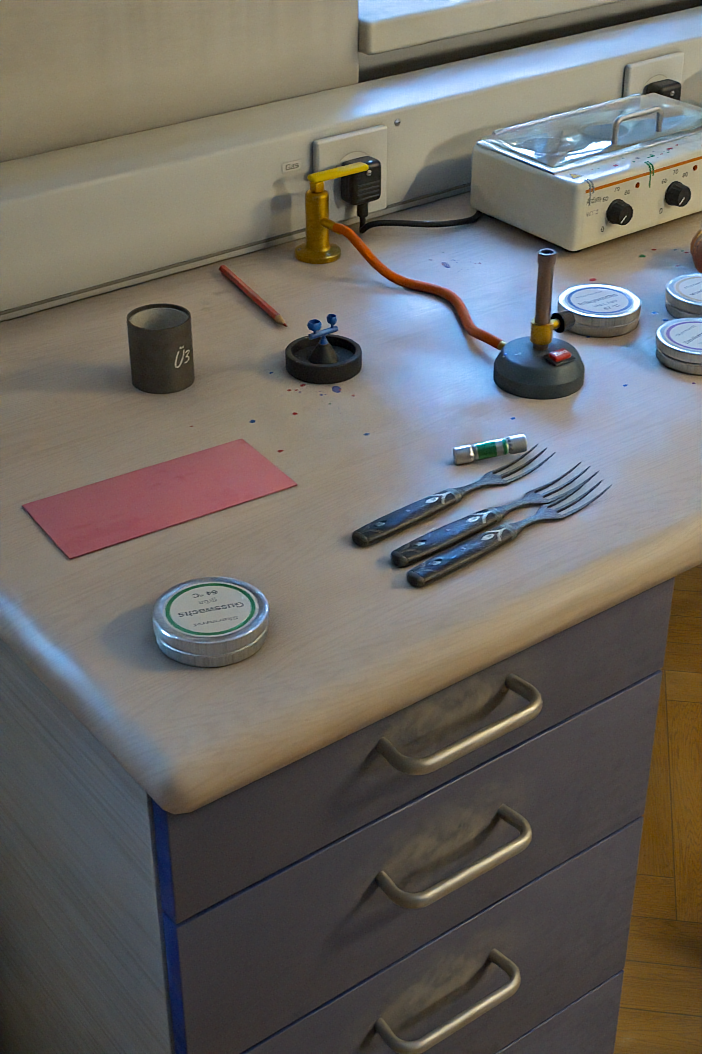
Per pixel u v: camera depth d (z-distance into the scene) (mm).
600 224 1449
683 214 1518
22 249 1315
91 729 913
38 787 1104
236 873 984
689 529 1059
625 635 1139
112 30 1407
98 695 907
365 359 1273
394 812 1060
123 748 882
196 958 996
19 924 1267
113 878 1033
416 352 1284
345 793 1017
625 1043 1698
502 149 1490
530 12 1679
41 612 971
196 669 922
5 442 1156
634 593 1046
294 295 1382
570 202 1424
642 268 1432
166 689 906
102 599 983
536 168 1452
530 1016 1299
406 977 1157
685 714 2173
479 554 1015
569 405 1204
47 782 1083
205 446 1150
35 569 1012
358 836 1046
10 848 1215
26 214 1304
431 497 1070
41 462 1131
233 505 1077
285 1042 1097
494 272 1425
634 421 1182
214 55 1482
